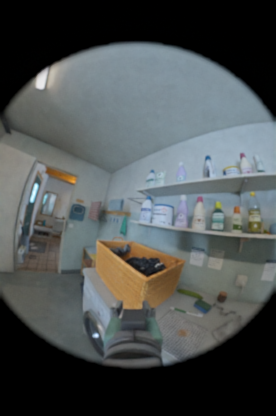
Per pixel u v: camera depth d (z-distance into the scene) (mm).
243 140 506
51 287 961
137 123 901
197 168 827
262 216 372
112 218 1600
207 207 695
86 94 563
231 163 593
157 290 364
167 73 352
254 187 404
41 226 2699
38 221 2680
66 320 554
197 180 581
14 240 897
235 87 227
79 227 1751
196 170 831
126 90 545
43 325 334
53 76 280
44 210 3032
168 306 383
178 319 279
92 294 491
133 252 916
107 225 1779
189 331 195
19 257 1031
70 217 1576
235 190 531
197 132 824
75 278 1435
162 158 1199
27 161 997
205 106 522
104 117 850
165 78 397
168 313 325
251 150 456
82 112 768
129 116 822
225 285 424
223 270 477
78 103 649
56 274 1317
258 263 313
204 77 287
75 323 565
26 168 1004
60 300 810
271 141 293
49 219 3179
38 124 810
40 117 707
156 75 386
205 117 624
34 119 704
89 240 1882
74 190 1692
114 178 2087
